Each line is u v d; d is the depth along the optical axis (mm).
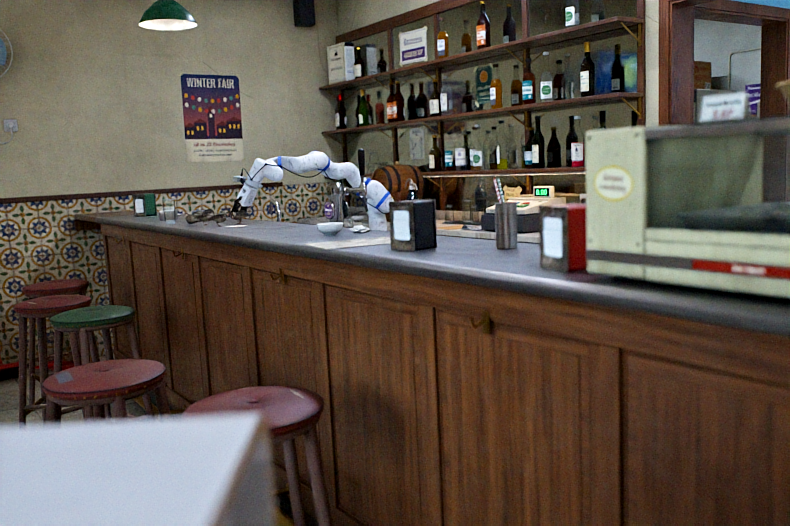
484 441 1767
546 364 1564
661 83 3846
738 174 1494
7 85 5081
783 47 4488
